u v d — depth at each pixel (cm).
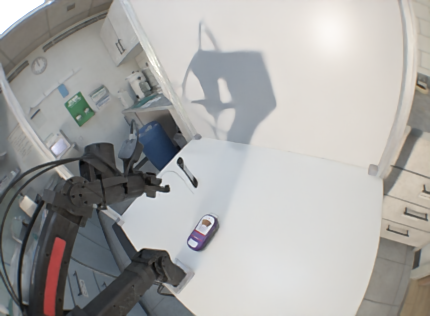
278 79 39.5
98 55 144.6
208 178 62.4
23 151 96.9
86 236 107.4
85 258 79.2
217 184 58.5
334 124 37.8
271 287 28.5
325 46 24.9
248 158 62.5
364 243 25.1
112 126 192.3
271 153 59.8
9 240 39.8
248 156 63.3
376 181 33.6
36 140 30.2
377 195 30.9
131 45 116.8
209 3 30.5
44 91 104.4
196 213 52.3
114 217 59.1
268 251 35.5
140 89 187.7
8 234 42.1
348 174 40.2
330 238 30.9
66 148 131.4
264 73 40.7
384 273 45.8
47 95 108.8
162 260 30.2
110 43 132.0
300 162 51.6
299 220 38.0
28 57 66.6
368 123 29.8
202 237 40.6
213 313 27.5
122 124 203.0
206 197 55.9
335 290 21.4
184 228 49.4
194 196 58.2
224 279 33.7
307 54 29.2
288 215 40.4
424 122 19.8
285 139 54.2
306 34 25.5
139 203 66.2
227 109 60.7
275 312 23.6
